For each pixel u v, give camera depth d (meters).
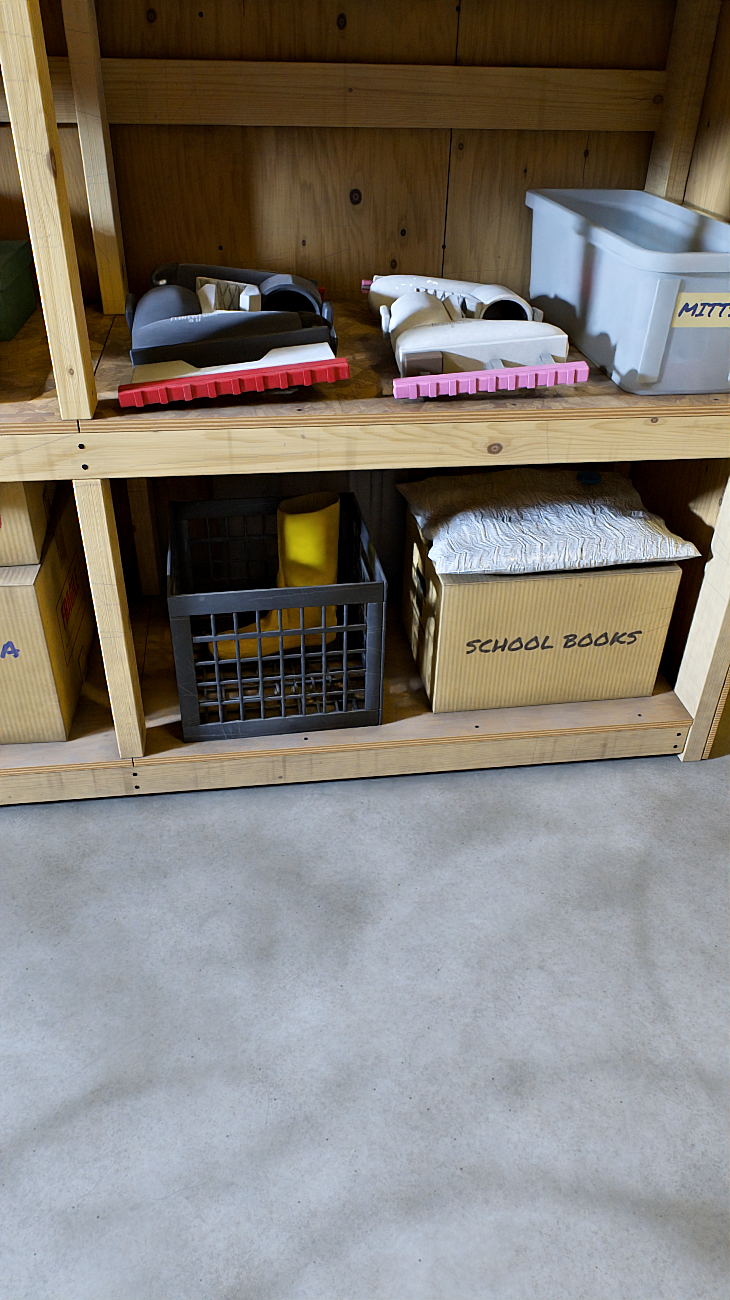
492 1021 1.195
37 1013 1.189
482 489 1.578
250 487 1.669
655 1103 1.108
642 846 1.459
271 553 1.753
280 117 1.489
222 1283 0.939
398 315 1.342
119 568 1.303
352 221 1.611
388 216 1.614
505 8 1.464
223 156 1.527
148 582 1.853
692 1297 0.938
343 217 1.605
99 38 1.414
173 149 1.511
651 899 1.370
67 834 1.452
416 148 1.560
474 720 1.557
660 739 1.594
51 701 1.437
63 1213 0.991
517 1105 1.102
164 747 1.480
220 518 1.718
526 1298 0.934
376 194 1.592
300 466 1.217
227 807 1.510
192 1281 0.940
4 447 1.149
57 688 1.430
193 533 1.907
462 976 1.251
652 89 1.541
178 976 1.240
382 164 1.566
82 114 1.389
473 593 1.441
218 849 1.433
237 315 1.237
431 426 1.211
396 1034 1.176
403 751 1.527
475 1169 1.039
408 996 1.223
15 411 1.164
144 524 1.781
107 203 1.461
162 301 1.282
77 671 1.576
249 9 1.419
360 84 1.479
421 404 1.221
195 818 1.488
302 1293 0.933
